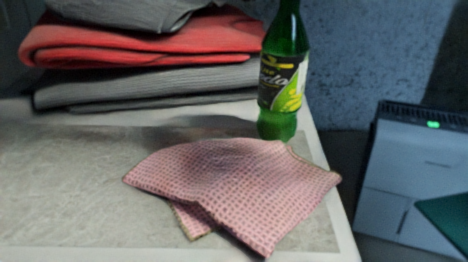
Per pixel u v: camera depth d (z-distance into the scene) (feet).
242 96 2.189
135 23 1.984
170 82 2.058
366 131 7.058
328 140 6.789
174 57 2.108
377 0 5.797
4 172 1.622
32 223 1.380
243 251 1.288
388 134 4.065
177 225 1.378
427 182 4.155
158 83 2.054
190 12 2.275
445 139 3.948
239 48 2.140
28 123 1.958
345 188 5.695
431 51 6.254
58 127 1.930
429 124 4.197
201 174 1.524
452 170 3.995
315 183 1.557
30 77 2.434
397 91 6.604
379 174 4.304
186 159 1.594
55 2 2.012
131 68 2.251
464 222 2.291
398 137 4.035
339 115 6.843
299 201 1.426
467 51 6.251
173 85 2.054
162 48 2.049
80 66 2.031
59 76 2.284
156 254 1.273
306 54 1.574
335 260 1.267
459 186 4.055
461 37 6.132
